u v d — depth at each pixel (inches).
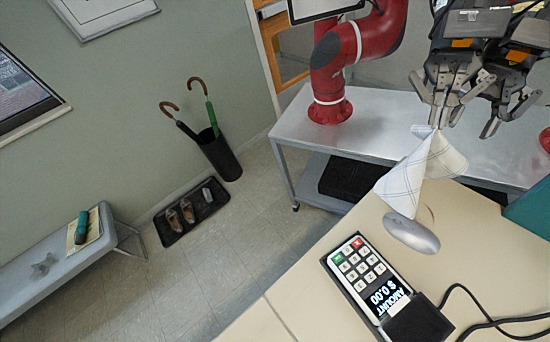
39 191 44.09
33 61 33.98
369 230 16.14
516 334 10.63
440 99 12.91
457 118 13.77
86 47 37.57
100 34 37.49
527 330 10.62
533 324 10.72
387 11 23.24
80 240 43.63
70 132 42.65
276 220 59.10
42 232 48.51
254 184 68.89
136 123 50.47
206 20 48.34
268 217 60.18
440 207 16.13
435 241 14.04
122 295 52.84
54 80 36.99
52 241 47.02
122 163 53.12
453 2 10.15
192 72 52.75
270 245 54.74
